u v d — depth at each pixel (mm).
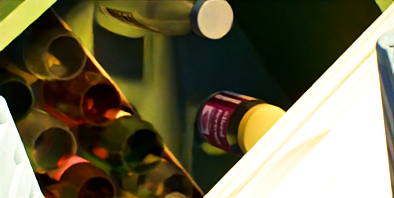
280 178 428
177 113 1263
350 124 436
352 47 546
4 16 915
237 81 1299
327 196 436
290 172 427
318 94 529
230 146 1290
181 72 1257
